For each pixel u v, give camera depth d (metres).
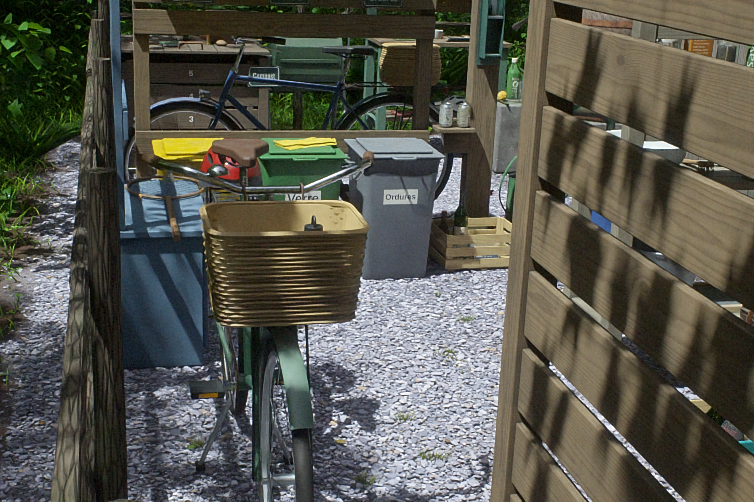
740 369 1.308
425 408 3.901
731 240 1.319
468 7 7.995
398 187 5.114
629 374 1.589
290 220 2.673
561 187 1.810
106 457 2.419
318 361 4.289
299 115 8.033
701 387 1.396
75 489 1.464
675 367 1.459
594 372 1.705
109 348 2.350
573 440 1.790
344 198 6.004
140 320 4.073
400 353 4.381
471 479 3.421
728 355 1.332
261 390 2.910
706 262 1.376
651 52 1.500
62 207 6.242
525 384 1.992
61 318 4.612
